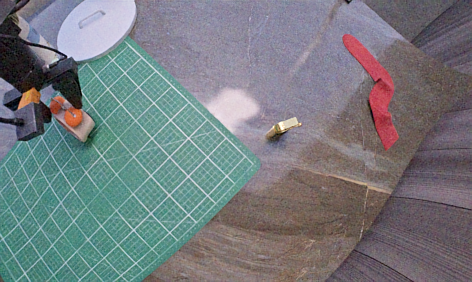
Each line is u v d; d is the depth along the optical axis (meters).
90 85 0.469
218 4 0.516
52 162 0.431
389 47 0.498
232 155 0.433
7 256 0.382
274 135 0.410
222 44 0.488
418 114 0.451
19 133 0.231
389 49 0.496
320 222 0.403
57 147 0.439
